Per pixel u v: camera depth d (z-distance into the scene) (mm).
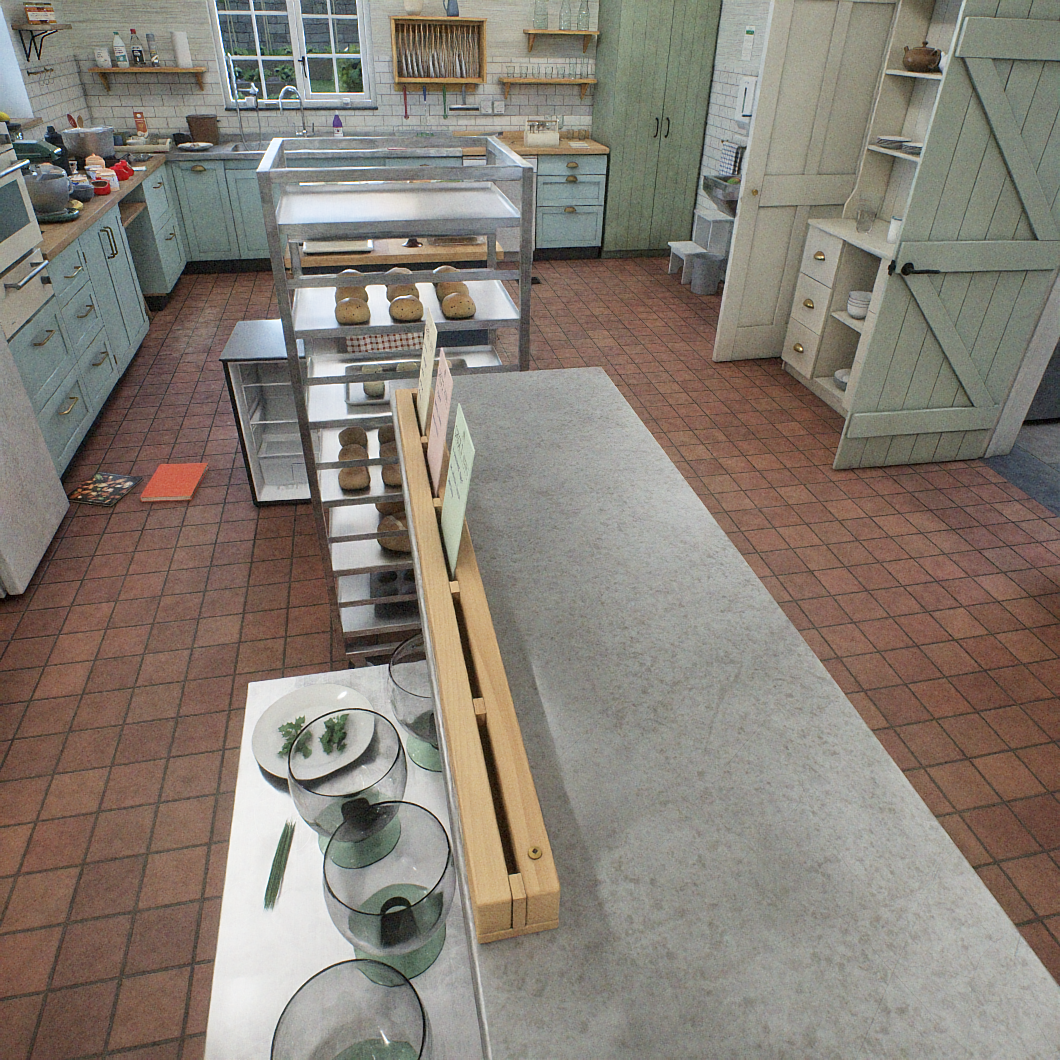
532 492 697
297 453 3167
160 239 5095
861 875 390
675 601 572
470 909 371
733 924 367
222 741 2174
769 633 544
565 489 703
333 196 1924
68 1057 1502
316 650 2493
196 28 5523
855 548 3043
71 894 1784
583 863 393
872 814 420
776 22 3650
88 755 2120
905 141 3763
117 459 3513
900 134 3925
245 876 891
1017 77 2682
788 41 3724
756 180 4070
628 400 4172
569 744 457
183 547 2951
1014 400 3554
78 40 5411
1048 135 2824
